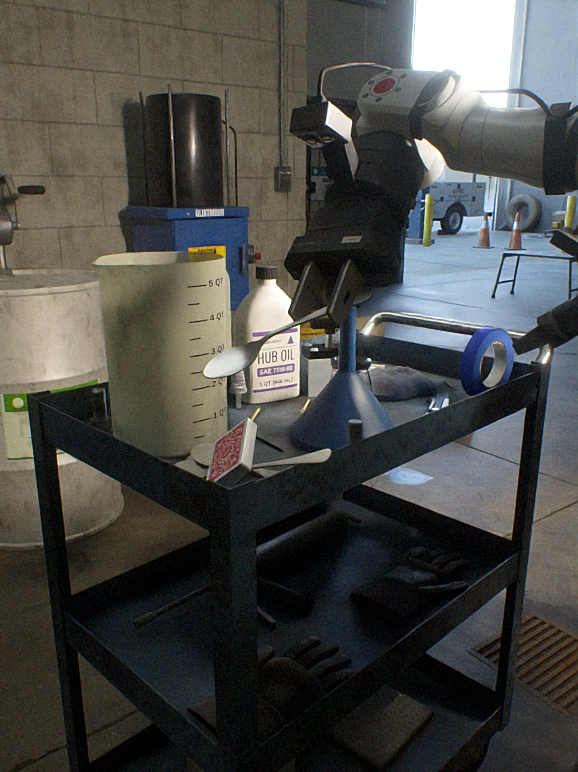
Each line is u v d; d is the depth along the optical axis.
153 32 2.841
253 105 3.201
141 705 0.938
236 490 0.687
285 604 1.157
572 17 16.771
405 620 1.112
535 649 1.811
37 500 2.256
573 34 16.824
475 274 9.625
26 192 2.442
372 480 2.844
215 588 0.734
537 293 7.892
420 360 1.348
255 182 3.304
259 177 3.311
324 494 0.797
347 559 1.326
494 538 1.310
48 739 1.508
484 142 0.646
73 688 1.157
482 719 1.386
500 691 1.379
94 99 2.761
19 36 2.546
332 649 1.038
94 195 2.852
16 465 2.207
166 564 1.242
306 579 1.258
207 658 1.047
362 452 0.834
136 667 1.027
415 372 1.233
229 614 0.725
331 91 7.560
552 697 1.632
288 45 3.238
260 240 3.400
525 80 18.058
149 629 1.115
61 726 1.544
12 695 1.638
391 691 1.441
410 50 7.740
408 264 10.880
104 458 0.866
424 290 8.119
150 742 1.307
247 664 0.756
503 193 19.185
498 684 1.379
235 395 1.121
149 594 1.211
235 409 1.121
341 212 0.675
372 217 0.647
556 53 17.253
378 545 1.378
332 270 0.684
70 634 1.071
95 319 2.273
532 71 17.856
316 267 0.676
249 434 0.820
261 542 1.389
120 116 2.840
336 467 0.803
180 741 0.876
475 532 1.338
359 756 1.290
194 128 2.608
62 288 2.121
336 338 1.450
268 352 1.130
